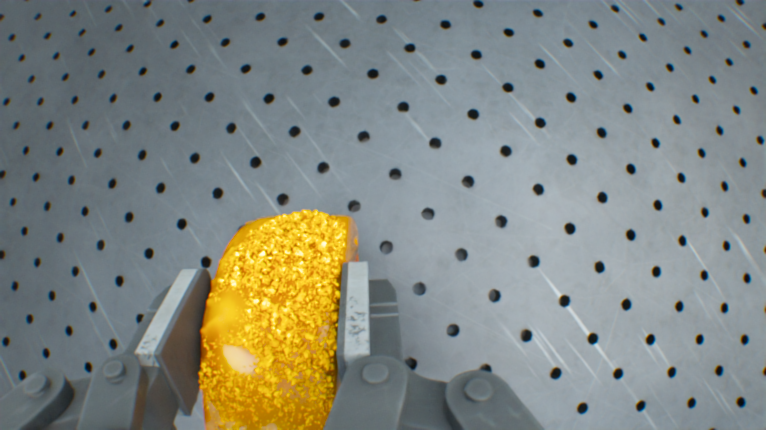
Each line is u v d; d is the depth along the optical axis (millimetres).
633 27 219
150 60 227
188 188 212
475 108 213
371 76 227
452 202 205
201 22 229
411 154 210
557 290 196
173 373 88
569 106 211
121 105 223
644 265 196
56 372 74
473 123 211
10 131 226
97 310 203
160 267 206
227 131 218
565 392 188
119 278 209
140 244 208
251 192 210
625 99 211
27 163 221
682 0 222
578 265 198
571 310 194
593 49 217
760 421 178
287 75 220
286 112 216
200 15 230
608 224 200
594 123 209
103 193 214
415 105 214
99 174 216
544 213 203
